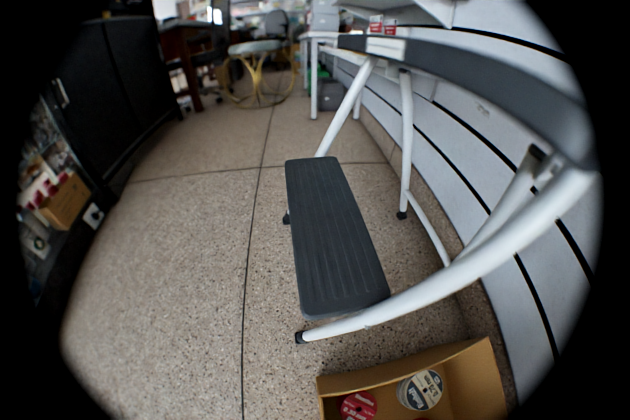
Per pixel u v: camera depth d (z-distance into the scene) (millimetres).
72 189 389
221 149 867
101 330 274
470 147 336
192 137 985
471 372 193
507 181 247
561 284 120
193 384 254
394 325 363
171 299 386
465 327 329
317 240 261
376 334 352
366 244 255
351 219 285
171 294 395
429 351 275
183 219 569
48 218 298
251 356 319
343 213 292
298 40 2134
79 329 246
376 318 174
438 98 410
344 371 300
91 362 199
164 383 238
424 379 237
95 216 478
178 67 1058
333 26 691
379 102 784
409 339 335
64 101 290
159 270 437
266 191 661
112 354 242
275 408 243
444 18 266
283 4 2300
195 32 972
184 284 419
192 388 247
